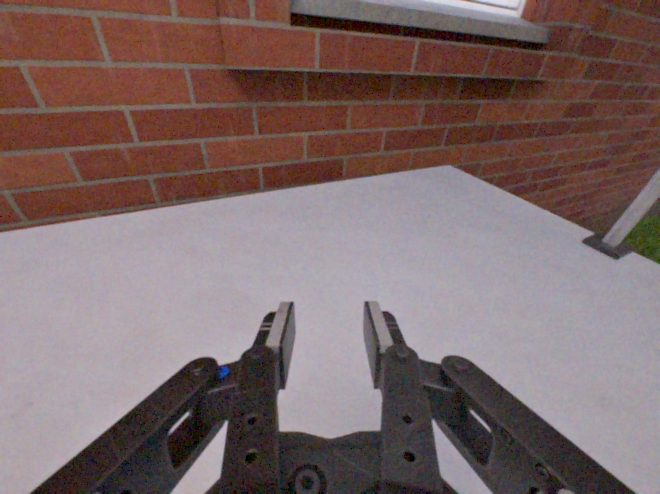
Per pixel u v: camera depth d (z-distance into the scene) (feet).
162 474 0.235
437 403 0.292
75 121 1.707
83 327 1.007
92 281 1.196
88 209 2.014
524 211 1.988
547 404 0.873
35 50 1.469
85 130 1.752
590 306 1.241
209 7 1.667
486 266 1.438
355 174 2.851
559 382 0.936
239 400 0.234
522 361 0.995
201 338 1.000
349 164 2.750
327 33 1.815
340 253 1.460
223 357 0.945
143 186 2.083
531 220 1.882
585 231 1.801
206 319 1.069
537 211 2.000
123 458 0.202
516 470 0.218
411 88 2.554
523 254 1.546
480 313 1.172
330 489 0.185
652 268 1.506
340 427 0.790
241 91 1.997
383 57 2.058
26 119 1.607
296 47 1.787
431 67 2.269
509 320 1.149
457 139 3.171
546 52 2.689
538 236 1.715
